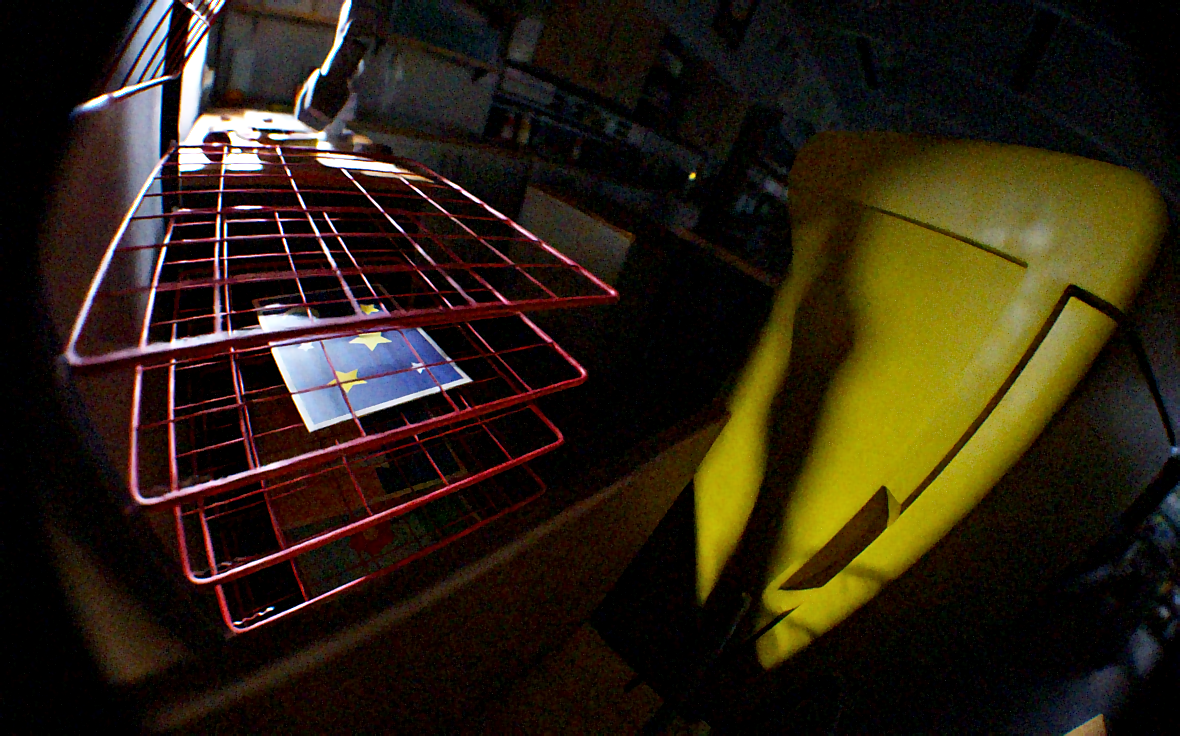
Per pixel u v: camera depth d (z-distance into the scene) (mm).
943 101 3594
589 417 1775
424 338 530
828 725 231
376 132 1361
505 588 184
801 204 707
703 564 740
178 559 242
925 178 410
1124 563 1369
